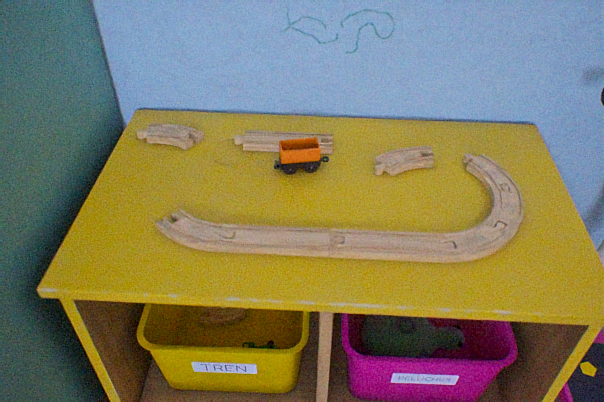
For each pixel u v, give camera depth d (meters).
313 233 0.694
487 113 0.922
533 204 0.758
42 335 0.716
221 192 0.771
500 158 0.839
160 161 0.824
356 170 0.812
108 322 0.806
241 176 0.798
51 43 0.707
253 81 0.905
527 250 0.691
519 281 0.652
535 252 0.689
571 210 0.750
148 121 0.907
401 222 0.728
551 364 0.767
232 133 0.882
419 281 0.650
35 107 0.675
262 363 0.884
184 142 0.842
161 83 0.917
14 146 0.633
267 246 0.675
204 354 0.868
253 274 0.656
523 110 0.914
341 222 0.727
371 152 0.847
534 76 0.871
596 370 1.007
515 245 0.698
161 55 0.881
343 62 0.872
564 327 0.731
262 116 0.922
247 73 0.895
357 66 0.876
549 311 0.619
